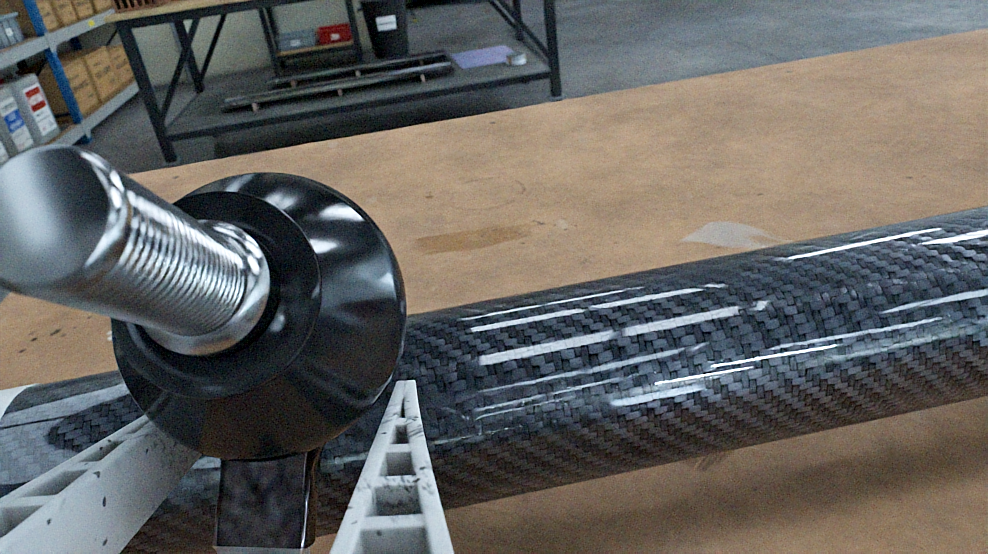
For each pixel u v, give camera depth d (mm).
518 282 587
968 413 392
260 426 115
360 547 89
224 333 98
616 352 285
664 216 661
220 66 6601
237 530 130
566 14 7130
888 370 292
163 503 270
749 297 295
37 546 95
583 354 284
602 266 592
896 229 321
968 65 946
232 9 3430
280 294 106
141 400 119
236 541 130
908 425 390
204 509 272
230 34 6485
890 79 937
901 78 934
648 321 291
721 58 4781
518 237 662
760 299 294
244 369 104
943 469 360
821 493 357
